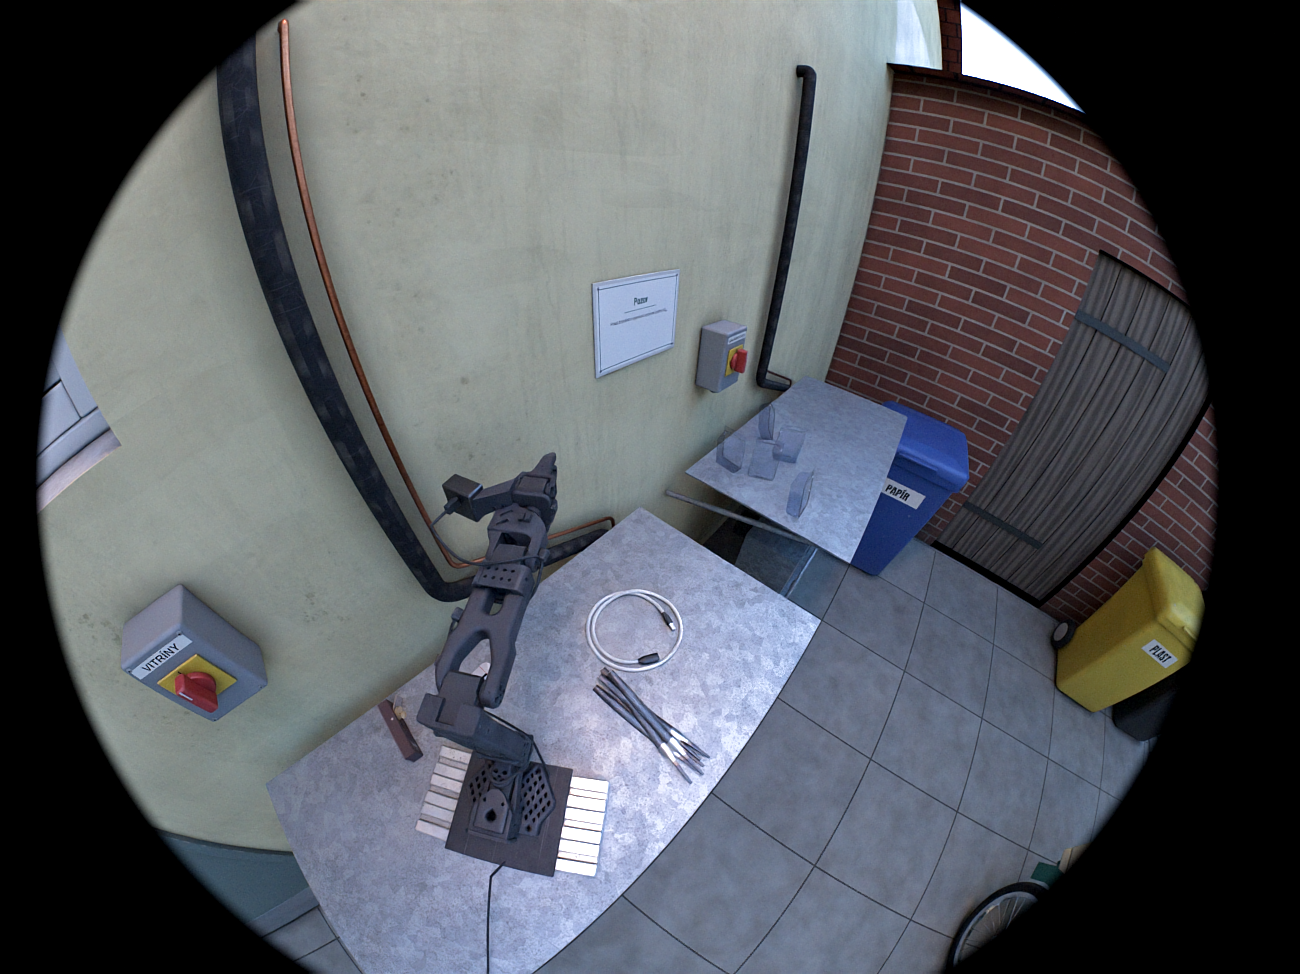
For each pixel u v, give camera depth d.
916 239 1.312
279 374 0.263
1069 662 1.152
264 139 0.152
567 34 0.257
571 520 0.749
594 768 0.424
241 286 0.203
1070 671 1.107
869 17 0.577
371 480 0.346
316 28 0.115
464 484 0.370
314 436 0.315
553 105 0.308
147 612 0.201
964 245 1.170
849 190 1.062
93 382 0.125
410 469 0.425
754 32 0.402
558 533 0.697
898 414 1.184
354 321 0.297
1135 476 0.953
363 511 0.397
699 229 0.602
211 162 0.130
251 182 0.147
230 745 0.320
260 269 0.188
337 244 0.249
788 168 0.708
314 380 0.260
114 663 0.173
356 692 0.494
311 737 0.445
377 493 0.358
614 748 0.446
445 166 0.278
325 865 0.267
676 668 0.538
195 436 0.219
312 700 0.427
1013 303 1.134
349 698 0.486
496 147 0.300
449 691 0.247
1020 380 1.261
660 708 0.490
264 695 0.356
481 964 0.215
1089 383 1.026
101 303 0.109
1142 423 0.857
